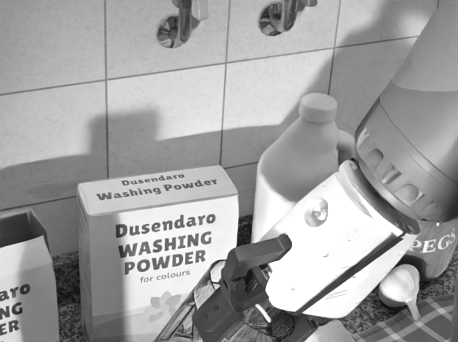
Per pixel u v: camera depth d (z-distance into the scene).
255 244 0.636
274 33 1.082
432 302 1.185
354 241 0.630
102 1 0.976
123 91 1.043
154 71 1.047
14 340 0.939
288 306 0.653
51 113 1.019
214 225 1.002
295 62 1.123
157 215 0.969
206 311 0.671
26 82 0.987
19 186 1.050
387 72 1.193
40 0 0.947
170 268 1.012
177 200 0.977
